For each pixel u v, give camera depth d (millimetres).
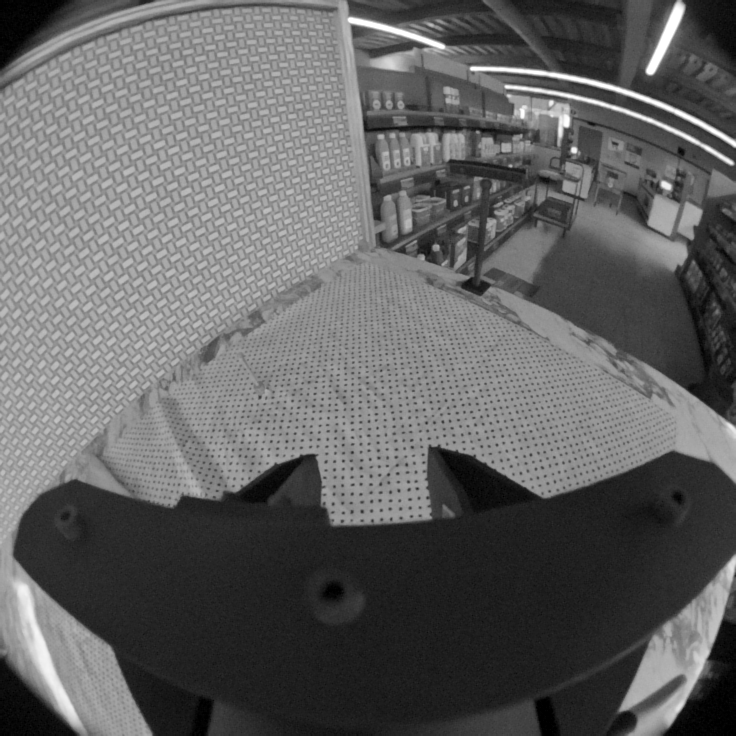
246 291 684
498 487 70
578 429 403
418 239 1709
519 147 2618
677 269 2374
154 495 384
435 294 695
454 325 610
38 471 334
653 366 1490
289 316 692
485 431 432
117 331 456
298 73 435
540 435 410
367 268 816
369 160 1323
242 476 414
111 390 486
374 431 455
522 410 448
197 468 413
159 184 389
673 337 1652
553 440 400
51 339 326
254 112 439
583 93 4823
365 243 884
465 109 1637
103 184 296
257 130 473
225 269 609
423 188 2248
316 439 454
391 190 1370
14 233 179
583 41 1852
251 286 688
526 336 567
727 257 1280
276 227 657
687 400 379
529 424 428
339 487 395
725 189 1033
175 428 476
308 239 749
